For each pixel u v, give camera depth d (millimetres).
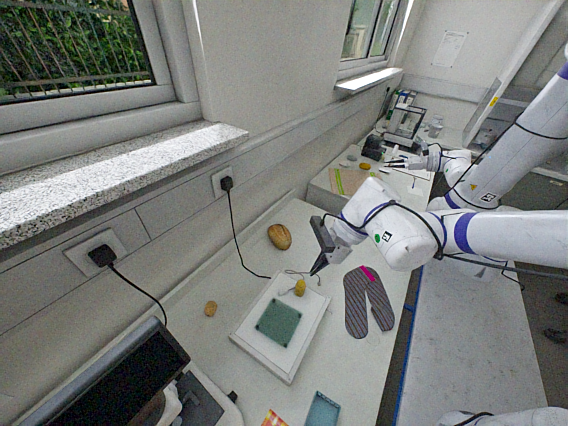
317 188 1430
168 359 292
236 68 615
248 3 562
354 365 672
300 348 648
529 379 658
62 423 209
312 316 723
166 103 566
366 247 1046
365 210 508
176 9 473
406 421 563
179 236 698
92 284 480
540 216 317
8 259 348
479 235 385
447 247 450
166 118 552
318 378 639
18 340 443
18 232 291
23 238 298
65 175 377
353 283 885
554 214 305
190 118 607
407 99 2435
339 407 581
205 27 497
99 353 592
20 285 374
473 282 910
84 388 218
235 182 755
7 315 376
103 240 452
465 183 766
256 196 997
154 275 678
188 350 665
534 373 671
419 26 2324
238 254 953
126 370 248
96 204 355
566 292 2032
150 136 521
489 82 2262
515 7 1935
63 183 360
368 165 1651
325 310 767
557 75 514
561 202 2012
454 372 656
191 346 674
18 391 484
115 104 477
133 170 406
